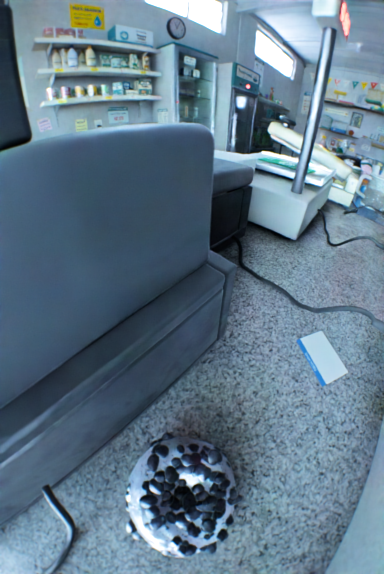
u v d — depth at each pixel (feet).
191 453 0.329
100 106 4.244
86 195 0.170
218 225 0.888
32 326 0.174
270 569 0.172
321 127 12.593
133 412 0.382
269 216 1.149
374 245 1.269
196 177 0.280
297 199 0.988
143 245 0.265
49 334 0.197
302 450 0.395
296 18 5.250
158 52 3.866
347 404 0.483
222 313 0.521
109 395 0.276
